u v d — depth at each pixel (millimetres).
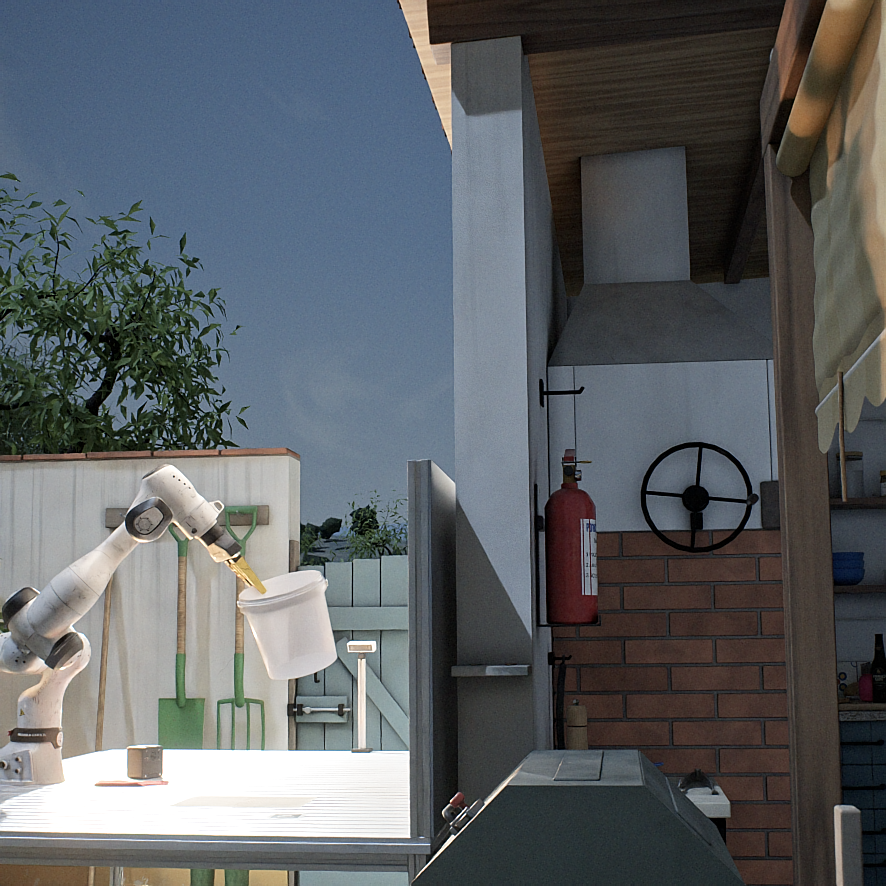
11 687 5515
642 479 3521
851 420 2031
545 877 1872
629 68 3441
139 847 2569
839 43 1891
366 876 5241
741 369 3525
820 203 2312
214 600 5452
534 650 2792
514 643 2715
